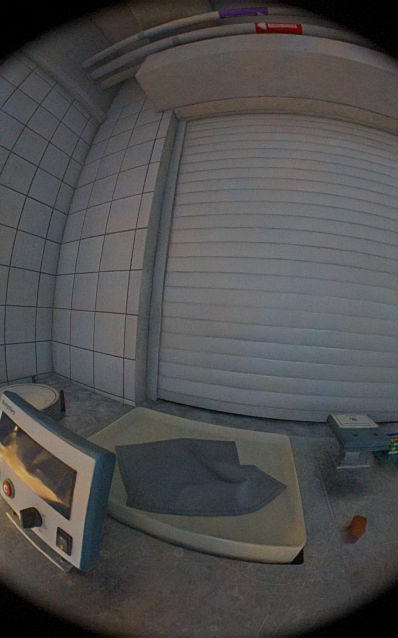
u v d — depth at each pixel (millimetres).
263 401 627
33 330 693
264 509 243
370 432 329
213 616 68
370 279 521
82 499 126
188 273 699
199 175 685
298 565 130
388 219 484
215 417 635
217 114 638
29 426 172
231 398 658
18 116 332
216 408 670
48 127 489
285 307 610
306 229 584
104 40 381
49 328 777
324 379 572
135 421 524
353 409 536
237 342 653
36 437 164
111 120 732
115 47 349
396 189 457
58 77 349
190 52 345
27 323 661
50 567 87
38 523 106
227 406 660
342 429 366
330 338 566
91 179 738
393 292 494
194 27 325
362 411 526
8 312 570
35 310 697
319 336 577
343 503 229
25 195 536
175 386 714
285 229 606
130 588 98
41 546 108
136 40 332
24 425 174
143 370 711
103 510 135
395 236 480
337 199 542
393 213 474
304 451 429
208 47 324
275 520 215
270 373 622
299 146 567
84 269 726
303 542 151
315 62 261
